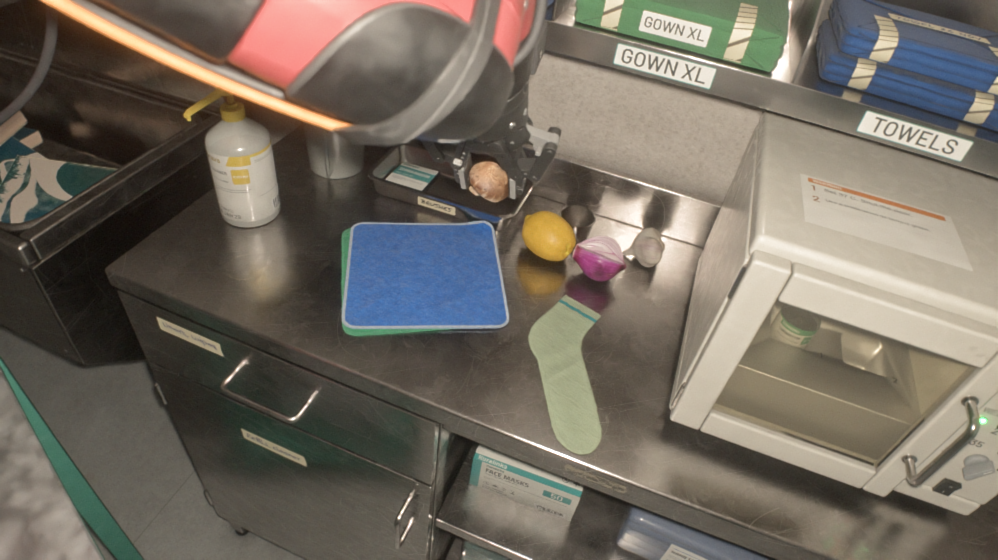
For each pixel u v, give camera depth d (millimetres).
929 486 677
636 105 959
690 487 695
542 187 1088
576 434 731
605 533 1005
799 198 625
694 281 940
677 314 911
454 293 885
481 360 804
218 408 990
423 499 912
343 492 1008
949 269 561
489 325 845
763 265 556
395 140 294
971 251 590
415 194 1018
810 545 655
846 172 681
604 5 654
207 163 1180
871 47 599
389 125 282
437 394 755
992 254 591
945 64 583
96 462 1552
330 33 238
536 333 847
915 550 660
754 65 635
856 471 669
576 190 1065
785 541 658
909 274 547
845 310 551
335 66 246
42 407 1650
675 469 711
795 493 702
